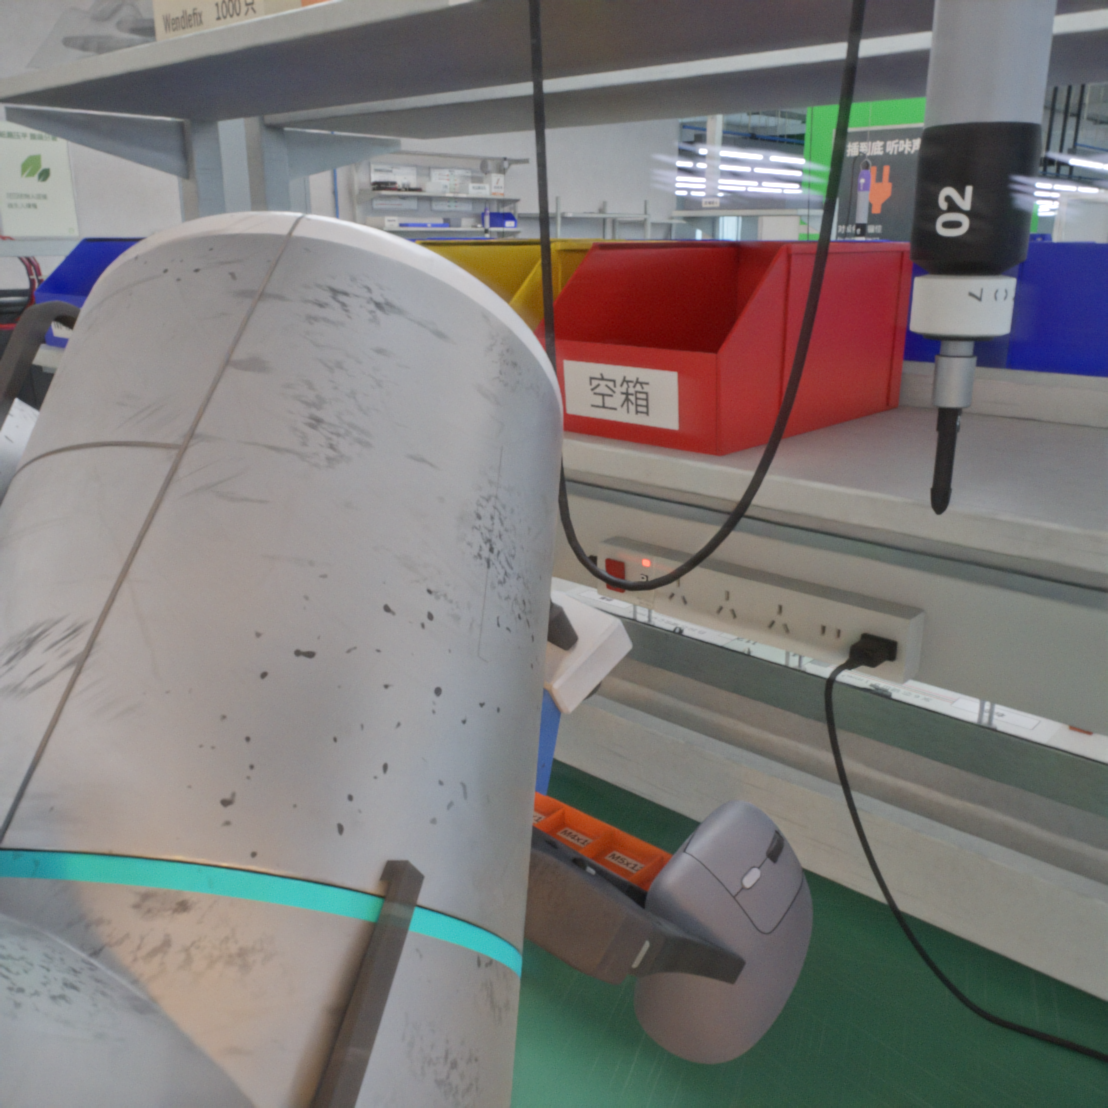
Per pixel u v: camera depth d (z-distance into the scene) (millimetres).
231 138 6620
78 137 1217
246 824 126
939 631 775
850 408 724
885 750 951
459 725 150
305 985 121
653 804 1072
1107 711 707
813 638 815
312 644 140
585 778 1123
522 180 8579
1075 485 543
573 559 1014
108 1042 102
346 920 127
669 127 9856
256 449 152
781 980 484
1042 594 723
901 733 827
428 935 134
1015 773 771
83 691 132
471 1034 137
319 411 157
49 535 149
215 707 131
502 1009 147
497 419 179
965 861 821
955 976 825
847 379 712
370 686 141
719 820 502
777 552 855
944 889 839
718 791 977
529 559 179
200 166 1316
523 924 163
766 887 489
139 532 144
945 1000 799
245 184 6756
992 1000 799
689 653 955
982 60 291
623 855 979
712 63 914
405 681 145
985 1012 770
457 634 155
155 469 150
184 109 1183
